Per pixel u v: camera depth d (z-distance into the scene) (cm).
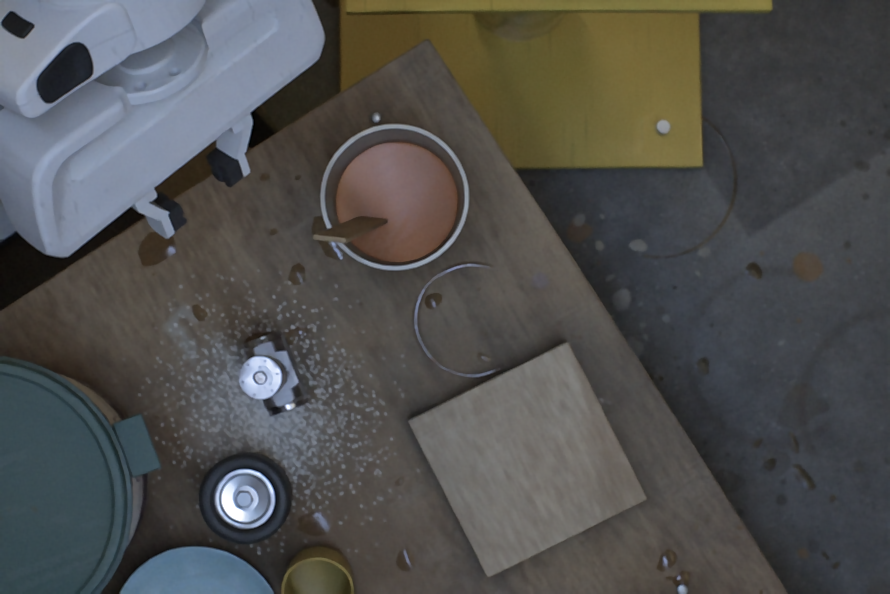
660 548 107.5
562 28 197.4
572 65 197.3
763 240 197.9
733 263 197.9
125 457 95.6
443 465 106.2
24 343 108.0
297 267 108.0
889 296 197.7
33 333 108.0
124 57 74.8
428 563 107.5
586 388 106.3
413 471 107.7
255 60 84.5
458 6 124.7
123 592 105.4
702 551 107.4
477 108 197.3
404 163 102.1
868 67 198.4
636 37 197.4
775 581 107.4
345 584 107.0
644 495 106.1
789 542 197.0
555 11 125.2
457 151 108.2
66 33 72.5
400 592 107.5
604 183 198.2
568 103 197.2
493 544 106.0
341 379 107.9
